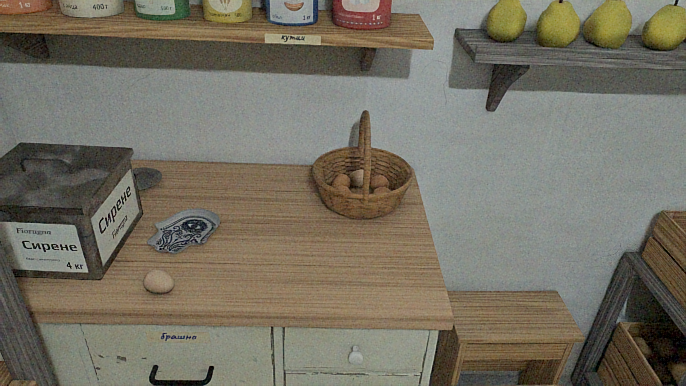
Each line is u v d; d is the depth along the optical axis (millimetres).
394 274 1028
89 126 1338
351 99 1309
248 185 1295
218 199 1234
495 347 1496
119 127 1341
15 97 1293
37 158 965
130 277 988
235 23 1043
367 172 1085
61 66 1253
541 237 1553
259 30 1006
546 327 1497
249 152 1385
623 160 1416
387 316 929
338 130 1354
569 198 1480
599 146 1391
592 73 1282
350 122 1343
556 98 1316
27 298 929
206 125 1341
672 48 1109
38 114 1318
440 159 1405
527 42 1130
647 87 1304
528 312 1546
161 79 1274
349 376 1044
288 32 1003
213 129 1347
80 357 1008
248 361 1015
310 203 1237
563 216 1513
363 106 1319
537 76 1284
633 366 1578
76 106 1308
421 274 1032
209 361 1014
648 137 1379
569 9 1054
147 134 1352
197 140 1364
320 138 1366
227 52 1240
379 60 1256
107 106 1309
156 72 1264
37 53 1182
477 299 1585
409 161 1407
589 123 1354
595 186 1459
